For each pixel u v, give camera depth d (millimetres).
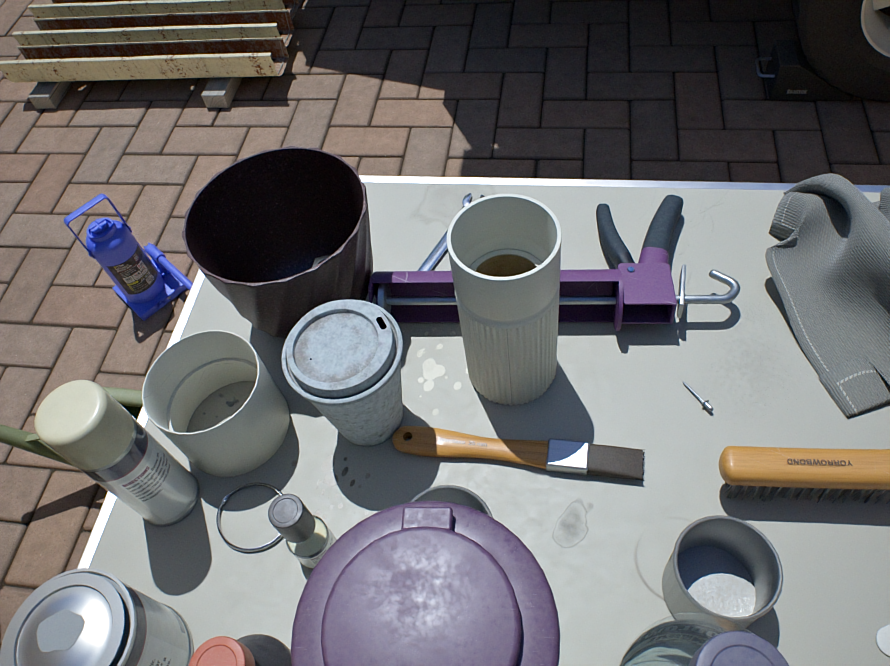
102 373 1560
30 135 2070
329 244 719
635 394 614
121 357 1579
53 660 444
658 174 1712
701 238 702
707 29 2002
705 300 625
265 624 540
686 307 658
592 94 1900
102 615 458
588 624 515
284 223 703
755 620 504
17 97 2187
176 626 521
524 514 566
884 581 509
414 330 677
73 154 2004
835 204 654
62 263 1766
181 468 582
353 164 1847
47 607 465
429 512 337
